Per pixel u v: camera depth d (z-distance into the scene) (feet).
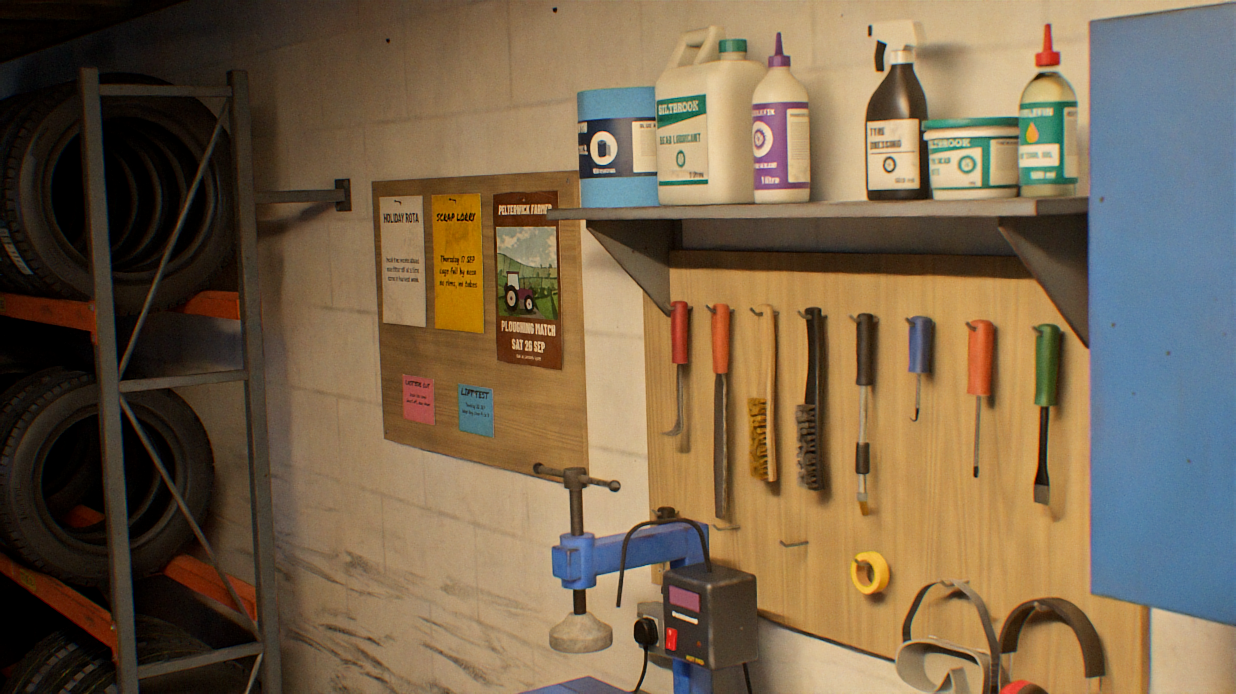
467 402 11.070
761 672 8.702
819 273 7.942
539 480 10.453
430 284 11.383
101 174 11.306
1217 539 5.399
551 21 9.864
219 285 14.903
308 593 13.790
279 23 13.258
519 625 10.832
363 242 12.307
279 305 13.770
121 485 11.536
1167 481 5.544
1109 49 5.588
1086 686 6.779
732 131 7.754
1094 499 5.811
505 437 10.693
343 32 12.279
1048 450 6.839
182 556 13.879
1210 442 5.389
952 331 7.238
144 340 16.835
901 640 7.685
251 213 11.997
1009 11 6.890
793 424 8.204
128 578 11.611
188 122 12.612
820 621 8.163
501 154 10.494
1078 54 6.610
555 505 10.315
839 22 7.762
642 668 9.651
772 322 8.149
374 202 12.005
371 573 12.703
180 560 13.811
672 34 8.866
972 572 7.264
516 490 10.710
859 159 7.730
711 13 8.568
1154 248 5.506
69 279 12.128
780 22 8.117
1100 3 6.498
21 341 15.928
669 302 8.985
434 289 11.340
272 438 14.159
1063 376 6.738
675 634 8.024
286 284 13.606
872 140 7.005
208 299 12.605
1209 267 5.334
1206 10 5.260
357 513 12.823
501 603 11.011
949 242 7.293
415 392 11.705
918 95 6.873
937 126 6.517
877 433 7.698
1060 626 6.868
